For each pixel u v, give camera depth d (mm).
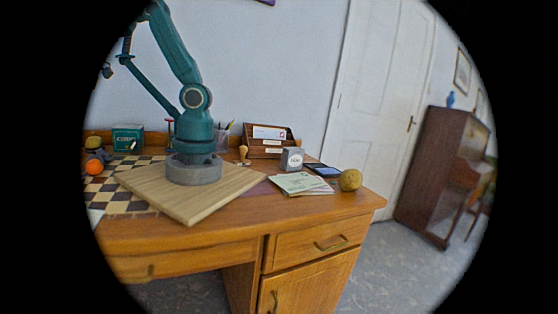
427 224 1547
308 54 904
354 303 939
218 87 769
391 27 1099
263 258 445
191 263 336
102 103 578
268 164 722
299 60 894
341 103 1106
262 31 770
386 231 1669
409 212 1708
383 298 980
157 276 312
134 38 561
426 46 1326
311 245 487
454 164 1364
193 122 411
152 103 671
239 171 566
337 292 682
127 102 626
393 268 1224
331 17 889
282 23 795
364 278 1119
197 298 830
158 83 659
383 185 1647
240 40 744
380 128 1356
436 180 1494
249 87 829
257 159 761
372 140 1356
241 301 595
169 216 335
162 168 491
